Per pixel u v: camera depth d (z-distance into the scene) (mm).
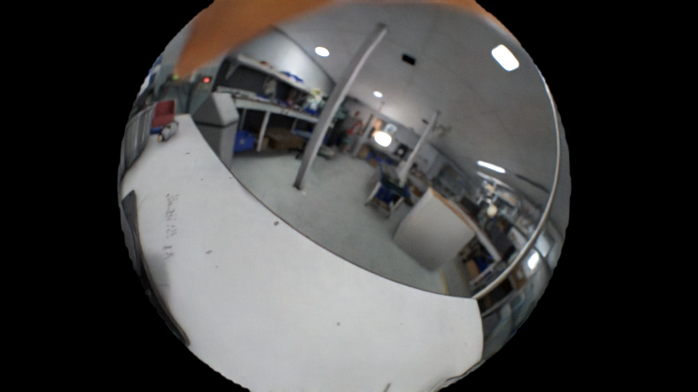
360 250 1128
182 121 149
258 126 2250
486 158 1834
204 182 109
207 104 412
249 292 60
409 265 1177
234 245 85
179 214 56
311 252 129
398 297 111
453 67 662
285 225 143
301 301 77
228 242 83
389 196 1970
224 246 77
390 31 647
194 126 178
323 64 2343
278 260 101
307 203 1371
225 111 577
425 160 5260
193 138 147
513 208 1170
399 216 2190
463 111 1303
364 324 73
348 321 73
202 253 55
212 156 155
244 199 137
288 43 1274
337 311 80
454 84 925
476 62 334
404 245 1367
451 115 1725
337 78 3148
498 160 1376
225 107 574
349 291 104
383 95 3008
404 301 107
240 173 1167
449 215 1050
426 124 3188
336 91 1027
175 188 65
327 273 115
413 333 63
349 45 1243
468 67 485
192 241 54
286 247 119
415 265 1207
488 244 1146
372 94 3372
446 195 5514
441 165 5184
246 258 84
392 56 1153
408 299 111
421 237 1243
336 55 1712
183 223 55
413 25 405
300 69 2104
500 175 1661
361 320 76
